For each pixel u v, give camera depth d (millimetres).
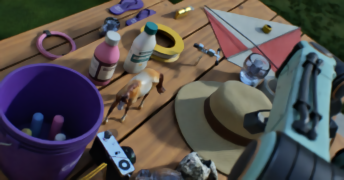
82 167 806
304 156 228
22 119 793
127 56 1041
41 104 788
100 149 793
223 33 1416
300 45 415
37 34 1468
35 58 1378
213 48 1325
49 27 1522
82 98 758
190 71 1183
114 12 1751
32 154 636
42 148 617
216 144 988
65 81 751
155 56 1157
